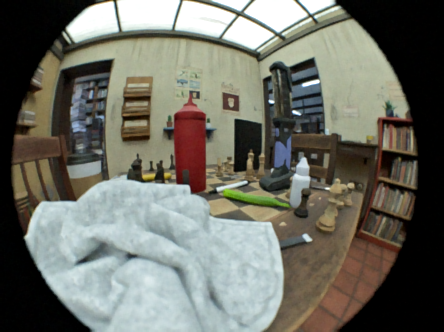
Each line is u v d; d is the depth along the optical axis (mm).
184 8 807
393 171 380
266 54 1713
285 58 1437
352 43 442
